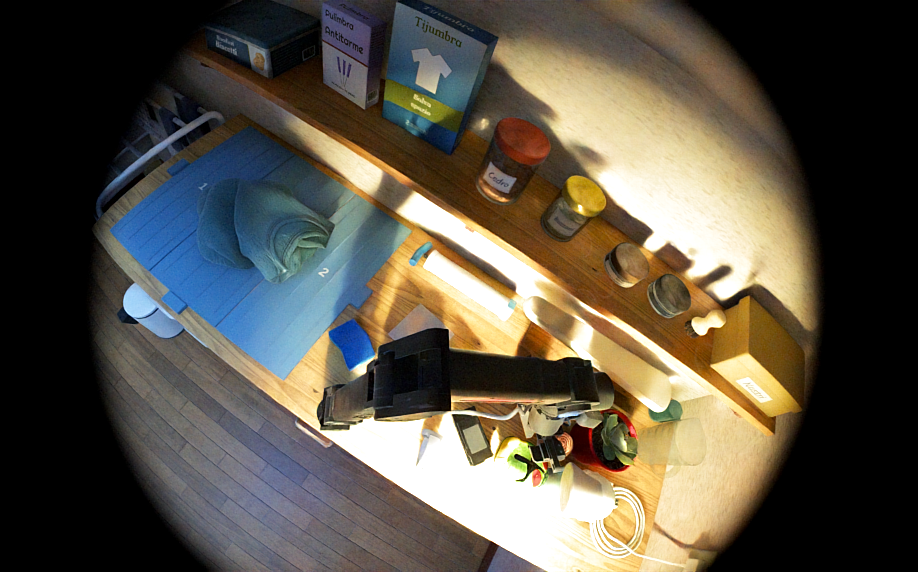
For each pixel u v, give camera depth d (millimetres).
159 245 705
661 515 743
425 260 900
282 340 701
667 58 387
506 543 647
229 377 1386
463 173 574
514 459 667
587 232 597
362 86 542
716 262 568
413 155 560
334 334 718
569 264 548
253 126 943
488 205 556
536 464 662
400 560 1262
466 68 449
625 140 504
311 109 545
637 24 327
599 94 473
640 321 538
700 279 612
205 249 691
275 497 1240
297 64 585
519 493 701
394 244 889
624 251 553
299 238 731
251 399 1376
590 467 770
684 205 528
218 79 886
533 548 655
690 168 480
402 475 656
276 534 1179
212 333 667
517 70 507
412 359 380
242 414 1339
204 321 672
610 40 411
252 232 703
